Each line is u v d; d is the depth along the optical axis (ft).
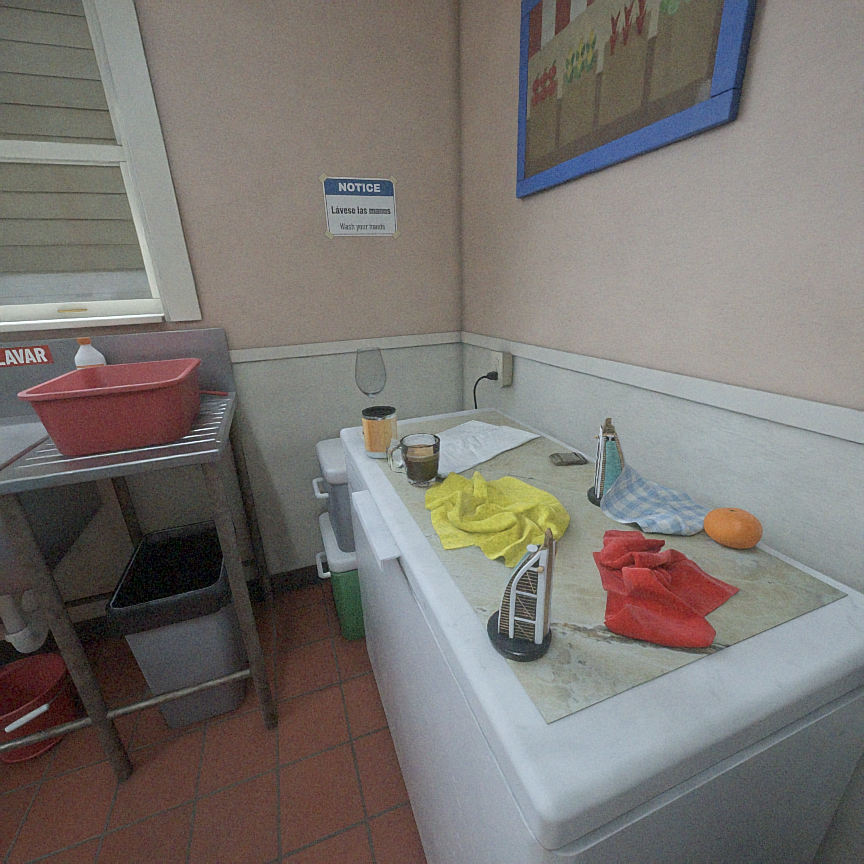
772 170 2.034
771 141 2.020
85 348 4.062
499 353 4.492
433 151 4.835
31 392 3.003
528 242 3.956
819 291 1.933
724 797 1.346
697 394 2.548
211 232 4.351
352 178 4.633
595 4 2.778
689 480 2.723
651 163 2.634
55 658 4.235
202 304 4.520
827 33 1.774
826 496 2.029
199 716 4.154
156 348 4.444
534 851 1.165
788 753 1.420
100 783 3.682
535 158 3.592
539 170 3.567
